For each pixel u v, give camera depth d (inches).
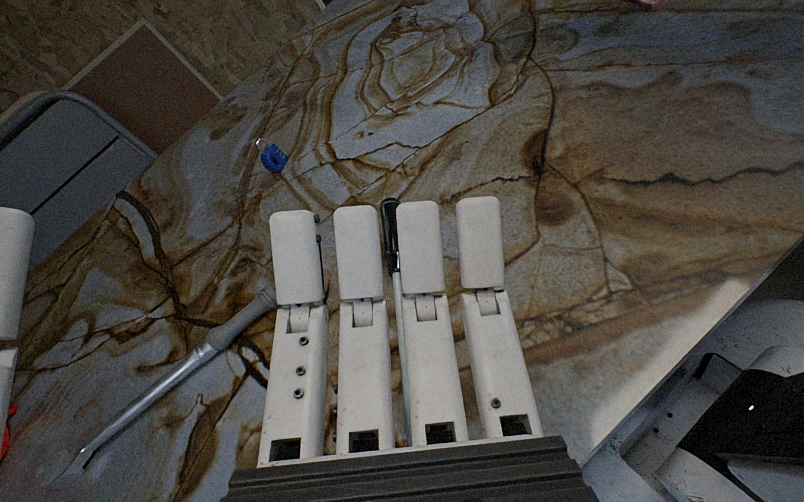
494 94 17.55
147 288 21.33
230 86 49.06
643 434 27.47
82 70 39.68
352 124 20.98
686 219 11.49
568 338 11.21
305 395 4.38
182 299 19.56
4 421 3.14
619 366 10.35
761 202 10.89
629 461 27.07
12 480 18.11
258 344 15.99
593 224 12.60
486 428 4.26
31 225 3.66
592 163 13.72
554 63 16.95
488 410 4.30
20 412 20.50
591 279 11.77
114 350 19.80
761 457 11.44
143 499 14.55
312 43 28.07
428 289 5.03
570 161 14.14
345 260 4.95
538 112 15.93
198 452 14.57
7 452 19.29
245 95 28.41
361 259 4.96
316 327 4.87
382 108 20.57
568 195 13.49
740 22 14.07
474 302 5.12
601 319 11.10
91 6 38.73
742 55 13.39
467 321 4.99
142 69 41.79
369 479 3.30
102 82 40.73
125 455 15.99
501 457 3.41
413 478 3.20
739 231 10.76
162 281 21.06
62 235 41.92
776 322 22.29
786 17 13.41
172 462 14.84
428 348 4.69
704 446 15.89
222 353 16.58
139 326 19.93
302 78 26.02
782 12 13.57
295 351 4.68
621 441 22.53
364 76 22.90
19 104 37.77
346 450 4.05
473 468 3.34
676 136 12.92
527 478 3.14
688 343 9.97
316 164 20.53
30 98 37.94
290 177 20.93
